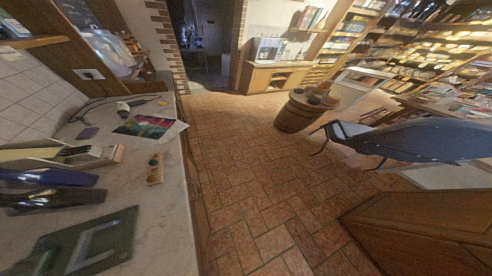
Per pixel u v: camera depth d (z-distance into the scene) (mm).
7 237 317
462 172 1230
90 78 772
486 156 717
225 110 2249
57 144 414
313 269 789
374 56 3153
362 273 786
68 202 297
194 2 3339
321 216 1021
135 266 292
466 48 2547
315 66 2786
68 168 426
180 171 488
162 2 1401
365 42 2643
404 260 638
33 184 289
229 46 4592
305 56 2721
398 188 1254
